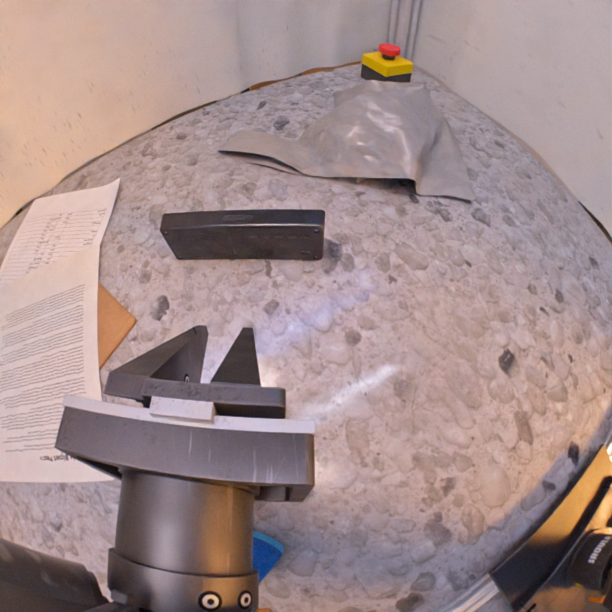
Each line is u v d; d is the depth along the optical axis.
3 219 0.395
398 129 0.337
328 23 0.446
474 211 0.370
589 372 0.274
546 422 0.257
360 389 0.285
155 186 0.401
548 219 0.368
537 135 0.413
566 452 0.240
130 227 0.373
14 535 0.201
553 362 0.284
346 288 0.328
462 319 0.310
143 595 0.064
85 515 0.229
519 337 0.298
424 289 0.325
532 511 0.219
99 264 0.351
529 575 0.168
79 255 0.353
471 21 0.357
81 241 0.365
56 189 0.423
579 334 0.295
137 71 0.366
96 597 0.053
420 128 0.352
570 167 0.376
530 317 0.307
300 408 0.280
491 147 0.430
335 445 0.265
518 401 0.270
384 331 0.308
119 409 0.105
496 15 0.306
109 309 0.321
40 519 0.219
